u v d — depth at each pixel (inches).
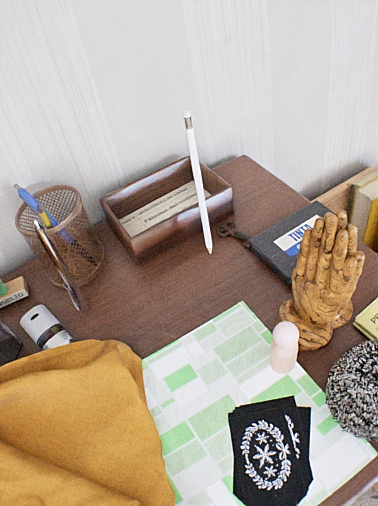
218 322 15.42
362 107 28.13
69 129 17.30
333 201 30.14
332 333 14.42
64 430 12.84
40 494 10.49
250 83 21.28
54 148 17.45
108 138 18.75
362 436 10.63
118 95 17.61
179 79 18.80
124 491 11.05
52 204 19.19
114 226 18.79
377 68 26.31
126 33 15.86
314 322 13.67
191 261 18.02
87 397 13.25
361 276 16.05
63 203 18.03
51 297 17.61
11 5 12.54
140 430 12.34
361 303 15.12
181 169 21.06
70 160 18.31
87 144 18.31
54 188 17.26
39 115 16.06
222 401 13.09
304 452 11.32
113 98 17.57
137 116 18.87
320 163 29.42
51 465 11.26
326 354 13.85
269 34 19.79
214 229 19.26
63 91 16.01
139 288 17.32
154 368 14.35
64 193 17.54
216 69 19.55
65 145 17.68
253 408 12.69
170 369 14.24
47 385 13.16
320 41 21.92
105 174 19.92
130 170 20.63
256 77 21.22
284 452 11.42
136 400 12.79
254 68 20.75
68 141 17.64
